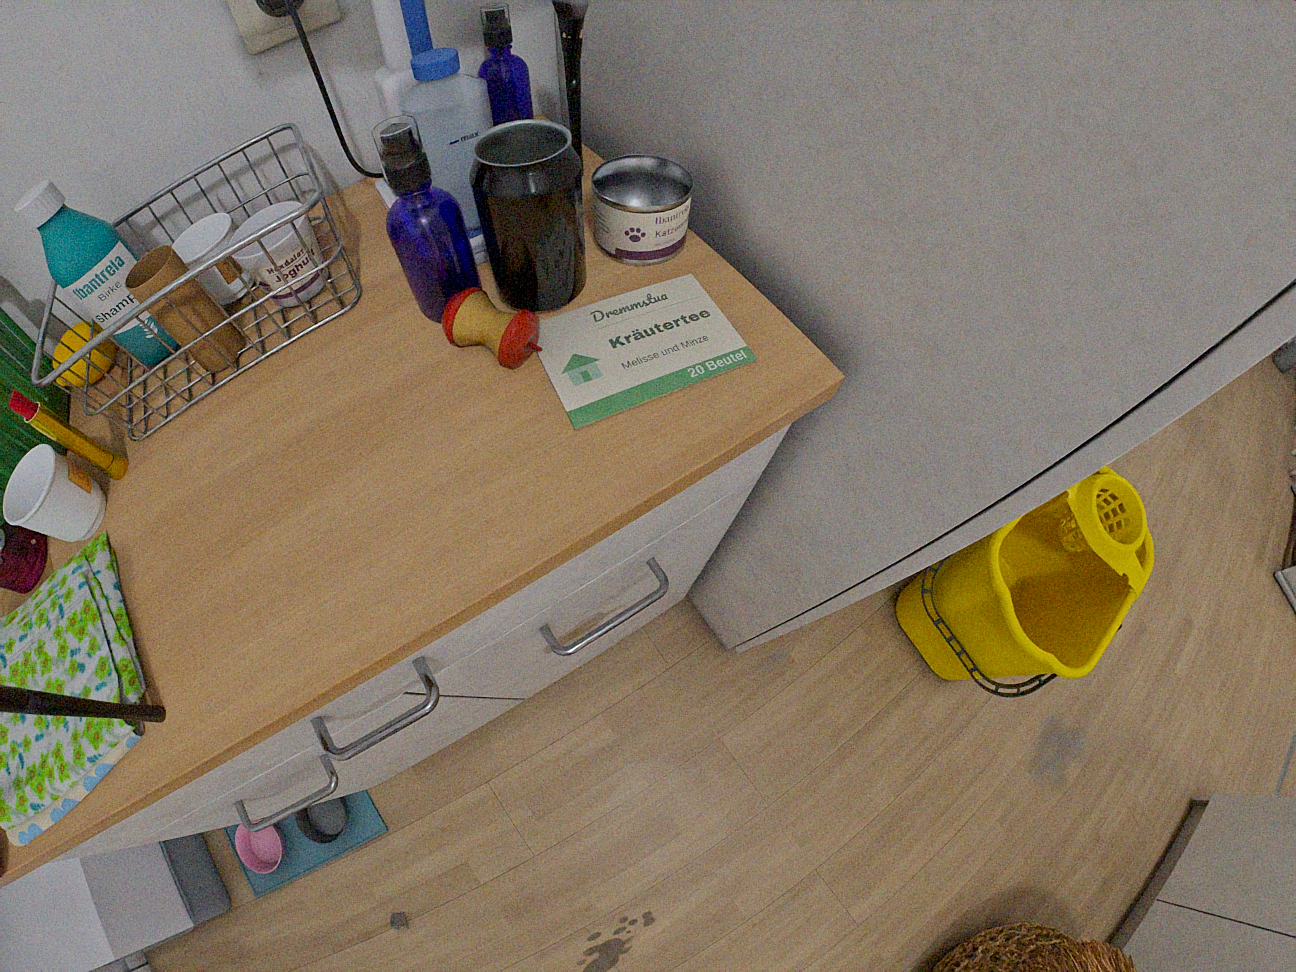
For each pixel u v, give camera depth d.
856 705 1.037
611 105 0.400
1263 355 0.109
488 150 0.262
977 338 0.240
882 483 0.379
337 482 0.282
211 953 0.706
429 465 0.288
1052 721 0.997
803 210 0.300
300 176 0.376
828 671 1.070
